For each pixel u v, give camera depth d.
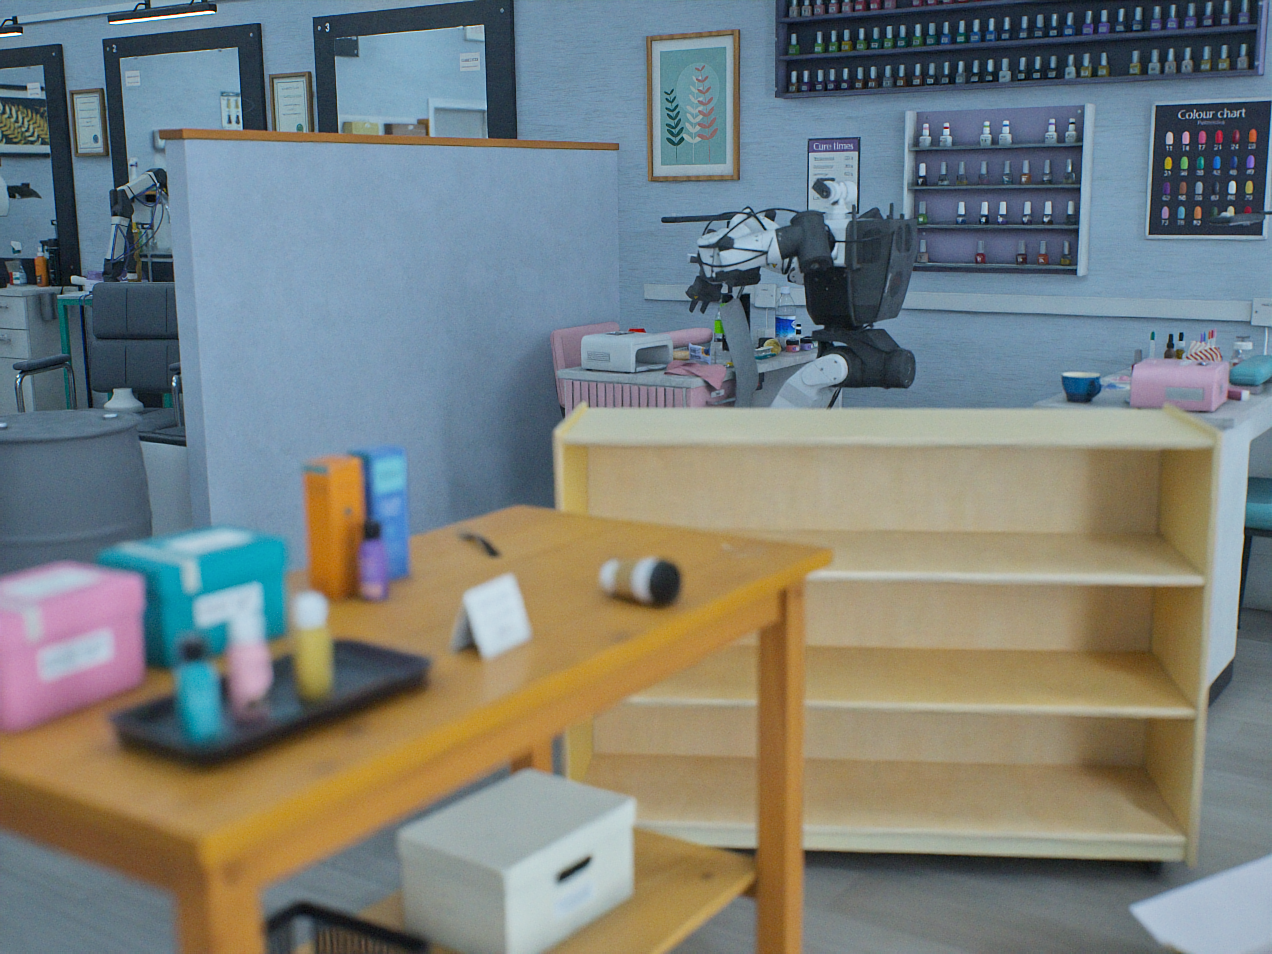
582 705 1.842
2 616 1.519
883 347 4.249
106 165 7.432
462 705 1.610
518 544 2.341
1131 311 4.731
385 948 1.934
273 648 1.820
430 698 1.634
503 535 2.407
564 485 2.809
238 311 4.236
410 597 2.045
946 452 3.065
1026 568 2.785
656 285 5.713
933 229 5.069
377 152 4.641
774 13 5.269
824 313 4.271
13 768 1.448
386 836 3.081
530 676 1.704
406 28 6.176
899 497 3.093
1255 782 3.304
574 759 2.975
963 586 3.117
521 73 5.924
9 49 7.660
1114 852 2.836
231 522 4.291
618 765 3.197
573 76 5.789
